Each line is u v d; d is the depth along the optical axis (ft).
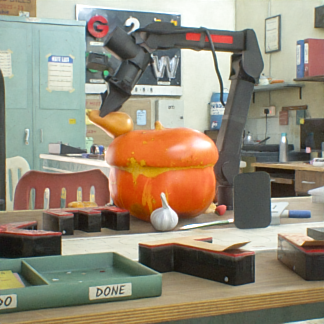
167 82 21.223
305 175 15.406
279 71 19.862
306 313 2.903
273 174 17.224
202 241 3.132
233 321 2.756
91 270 2.982
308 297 2.689
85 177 9.622
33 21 17.881
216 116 21.171
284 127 19.555
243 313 2.774
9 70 17.668
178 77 21.374
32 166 18.007
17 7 18.041
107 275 2.876
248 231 4.140
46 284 2.450
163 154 4.438
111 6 20.498
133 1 20.783
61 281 2.760
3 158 9.121
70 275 2.877
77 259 2.981
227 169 5.364
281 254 3.220
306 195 15.931
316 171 16.026
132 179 4.510
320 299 2.713
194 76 21.715
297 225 4.407
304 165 15.985
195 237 3.156
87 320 2.316
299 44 17.458
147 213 4.544
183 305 2.464
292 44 19.221
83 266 2.993
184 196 4.512
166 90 21.105
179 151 4.453
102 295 2.451
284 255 3.163
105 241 3.763
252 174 4.277
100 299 2.450
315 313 2.922
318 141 17.111
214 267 2.811
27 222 3.596
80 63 18.459
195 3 21.647
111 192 4.734
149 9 21.007
